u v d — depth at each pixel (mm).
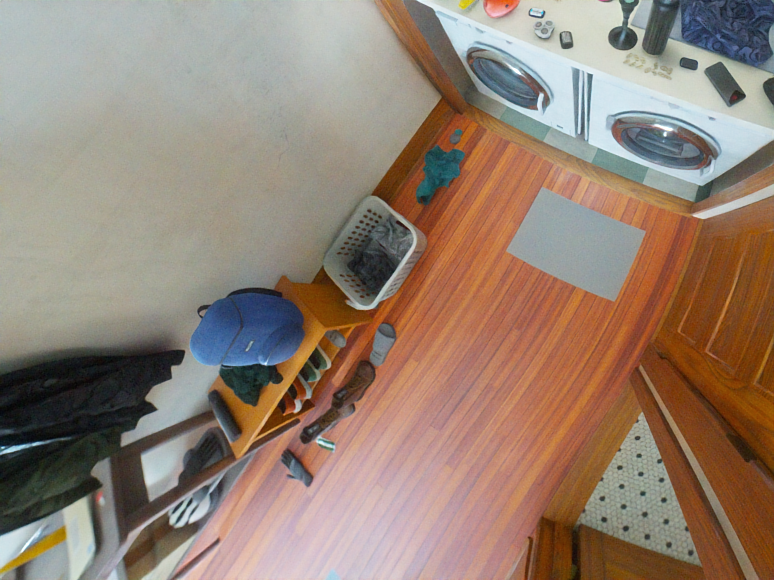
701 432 229
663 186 1451
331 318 686
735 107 770
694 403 334
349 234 1096
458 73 1791
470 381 726
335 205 1050
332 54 969
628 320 975
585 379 755
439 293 1072
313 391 466
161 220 287
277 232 731
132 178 238
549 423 567
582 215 1378
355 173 1160
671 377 518
